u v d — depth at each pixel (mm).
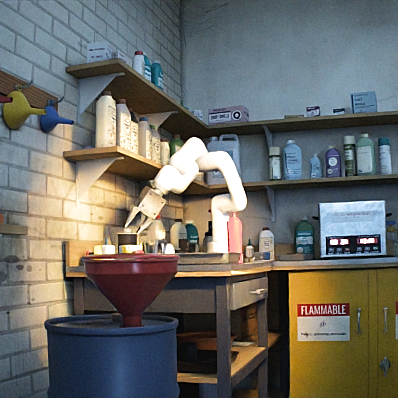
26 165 1808
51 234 1940
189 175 2215
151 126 2617
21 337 1720
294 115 3029
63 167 2043
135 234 2123
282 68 3211
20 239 1756
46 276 1894
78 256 2047
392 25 3028
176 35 3355
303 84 3165
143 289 1416
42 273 1868
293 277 2512
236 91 3285
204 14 3393
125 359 1374
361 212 2616
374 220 2596
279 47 3227
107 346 1368
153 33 2984
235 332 2654
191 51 3397
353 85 3074
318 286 2474
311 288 2483
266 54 3248
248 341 2631
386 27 3038
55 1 2002
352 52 3090
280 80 3208
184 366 1909
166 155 2694
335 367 2416
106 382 1358
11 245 1706
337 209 2650
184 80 3393
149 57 2908
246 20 3304
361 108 2886
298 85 3173
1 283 1645
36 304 1822
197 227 3287
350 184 2981
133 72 2123
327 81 3123
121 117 2142
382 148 2879
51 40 1974
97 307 1964
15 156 1748
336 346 2424
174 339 1514
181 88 3395
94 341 1369
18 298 1721
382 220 2586
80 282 1986
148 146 2444
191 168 2237
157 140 2616
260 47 3263
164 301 1888
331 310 2445
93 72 2088
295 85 3179
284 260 2559
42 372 1816
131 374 1376
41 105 1870
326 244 2648
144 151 2422
